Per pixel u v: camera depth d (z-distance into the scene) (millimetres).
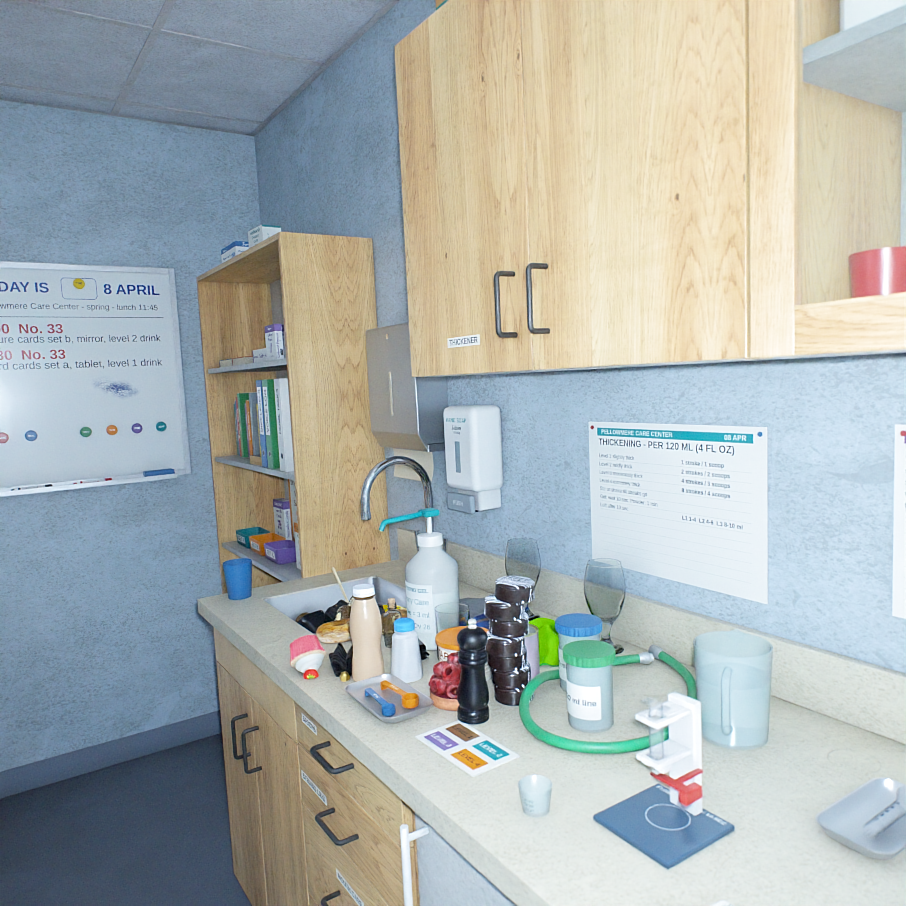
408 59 1430
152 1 1993
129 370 2851
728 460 1283
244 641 1636
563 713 1208
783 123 808
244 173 3060
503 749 1096
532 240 1176
